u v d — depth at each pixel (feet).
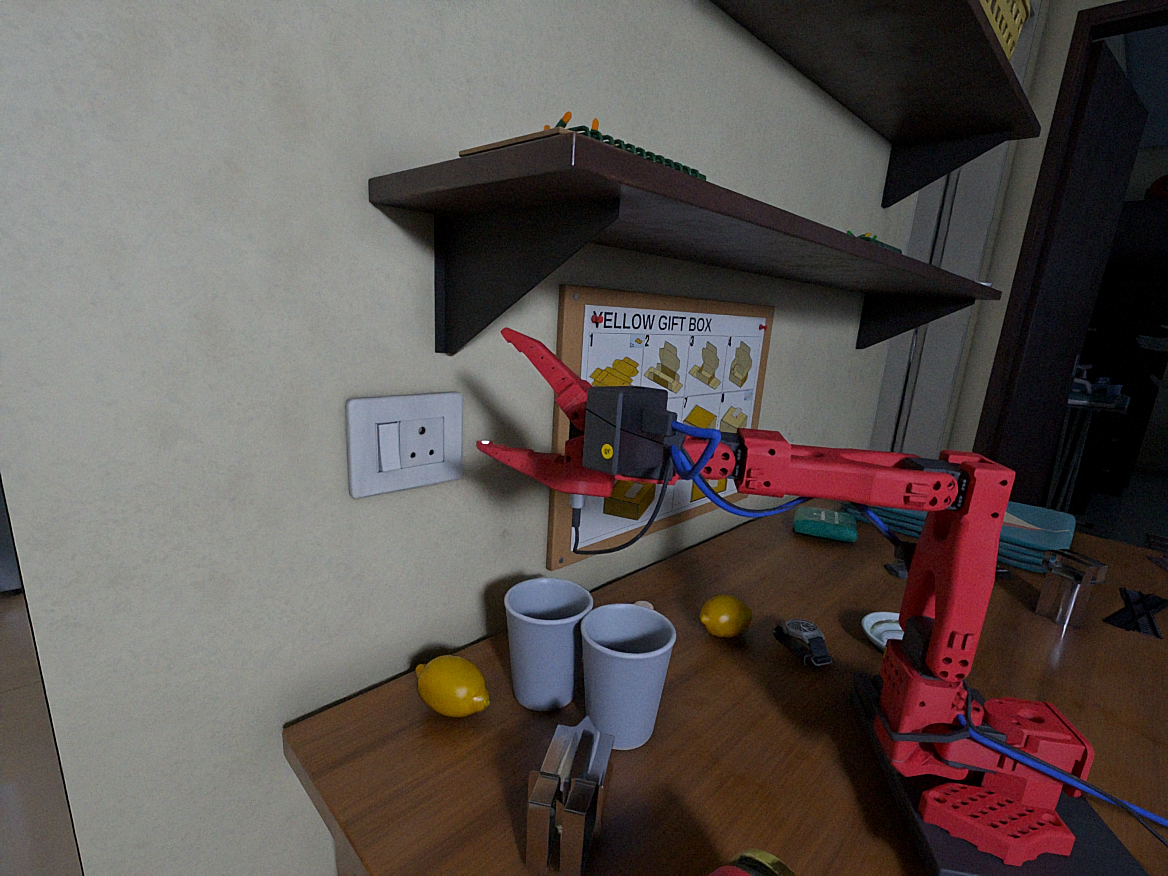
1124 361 13.477
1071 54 5.945
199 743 1.475
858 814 1.412
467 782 1.427
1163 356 13.011
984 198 6.171
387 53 1.432
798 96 2.857
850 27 2.362
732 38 2.388
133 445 1.238
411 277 1.608
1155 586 2.876
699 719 1.706
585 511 2.321
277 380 1.417
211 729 1.489
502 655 1.949
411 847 1.249
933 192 6.426
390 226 1.534
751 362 3.034
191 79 1.173
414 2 1.452
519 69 1.707
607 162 1.014
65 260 1.099
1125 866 1.189
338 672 1.719
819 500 3.896
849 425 4.445
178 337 1.253
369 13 1.383
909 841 1.348
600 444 0.922
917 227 6.580
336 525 1.611
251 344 1.358
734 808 1.405
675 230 1.600
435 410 1.729
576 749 1.313
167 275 1.216
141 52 1.111
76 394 1.153
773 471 1.143
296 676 1.625
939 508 1.116
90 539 1.221
